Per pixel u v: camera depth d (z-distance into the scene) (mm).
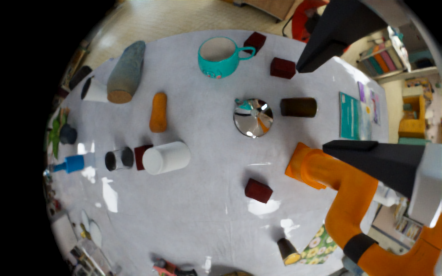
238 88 357
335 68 413
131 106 275
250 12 819
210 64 238
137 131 301
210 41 224
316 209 501
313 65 50
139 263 362
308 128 430
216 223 416
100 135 242
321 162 312
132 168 315
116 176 296
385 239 1402
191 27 735
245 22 855
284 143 420
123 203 317
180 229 391
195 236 409
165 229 377
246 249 465
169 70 289
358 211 179
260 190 374
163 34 661
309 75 396
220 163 387
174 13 576
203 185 386
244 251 465
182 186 371
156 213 360
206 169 380
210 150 373
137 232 347
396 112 1672
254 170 414
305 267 586
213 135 368
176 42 263
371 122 510
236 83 352
